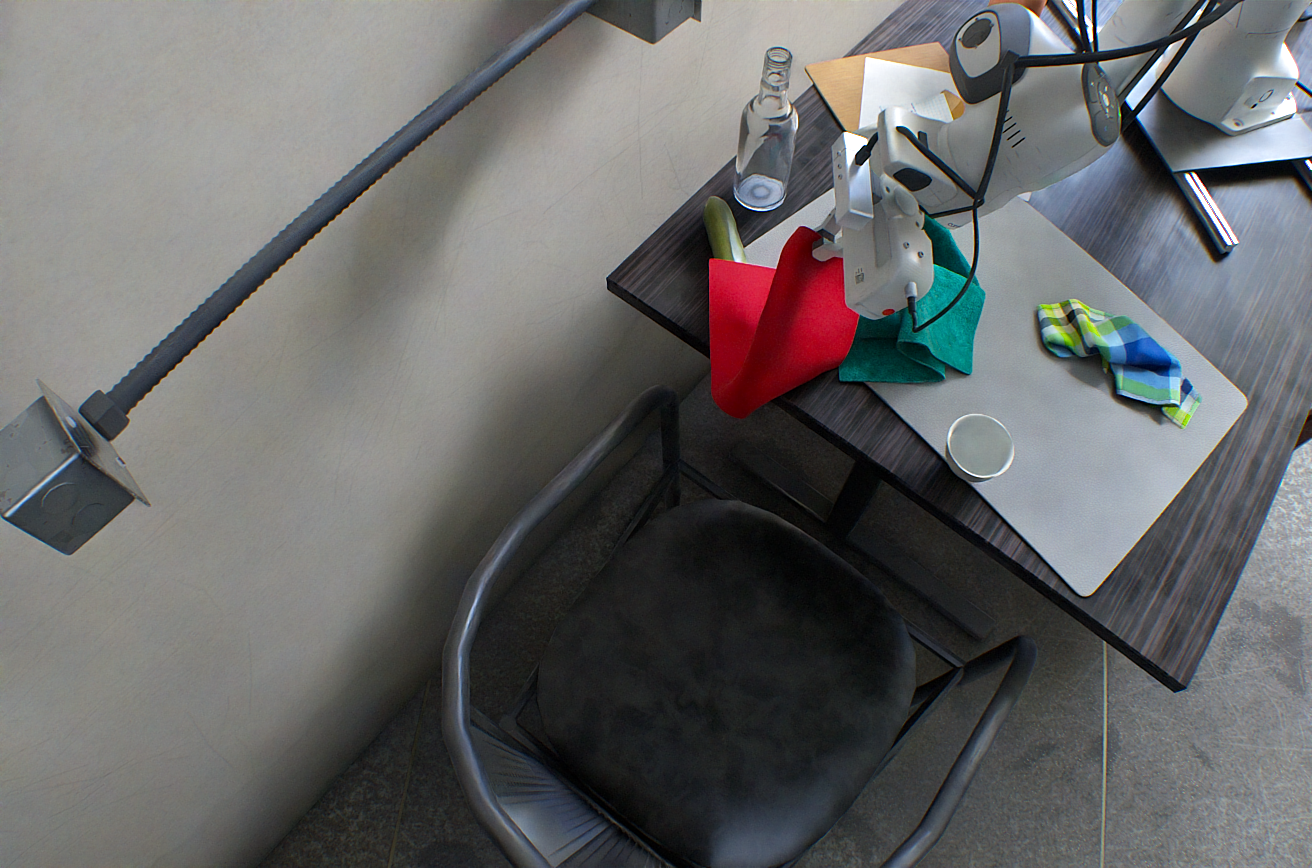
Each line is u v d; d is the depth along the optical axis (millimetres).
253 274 474
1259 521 839
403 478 1000
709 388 1739
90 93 424
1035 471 868
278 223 609
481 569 885
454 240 804
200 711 917
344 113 595
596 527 1618
